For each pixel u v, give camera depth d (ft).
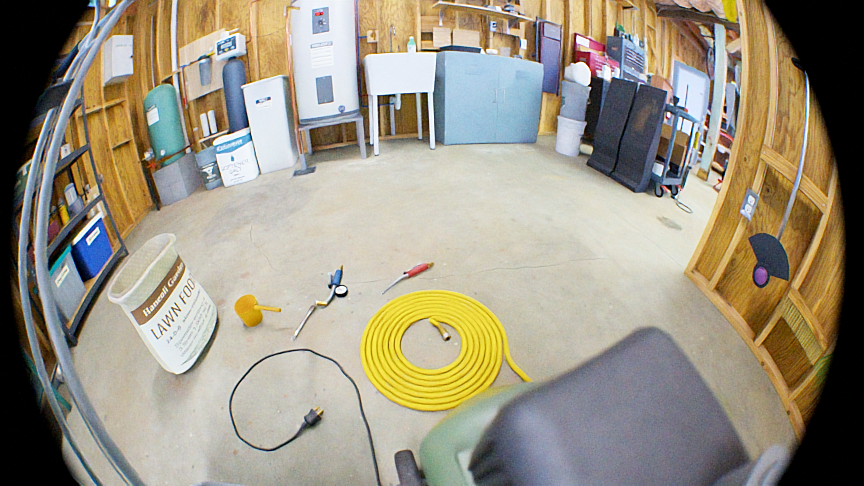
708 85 7.583
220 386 1.807
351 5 4.635
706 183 8.057
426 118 8.848
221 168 5.726
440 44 7.051
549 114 9.934
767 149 0.956
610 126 5.826
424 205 4.553
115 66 1.988
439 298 2.770
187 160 5.834
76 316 1.470
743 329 1.699
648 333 0.481
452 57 6.241
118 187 3.882
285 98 5.822
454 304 2.700
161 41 3.455
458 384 1.993
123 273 1.371
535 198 4.832
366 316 2.637
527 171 6.076
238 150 5.671
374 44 6.788
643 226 4.101
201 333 2.011
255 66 5.712
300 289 2.932
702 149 13.625
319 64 5.070
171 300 1.665
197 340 1.931
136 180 4.909
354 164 6.548
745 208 1.581
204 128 5.814
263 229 4.073
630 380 0.387
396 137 8.689
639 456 0.259
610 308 2.583
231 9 4.235
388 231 3.905
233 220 4.423
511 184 5.354
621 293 2.755
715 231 2.385
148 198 5.552
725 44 3.474
